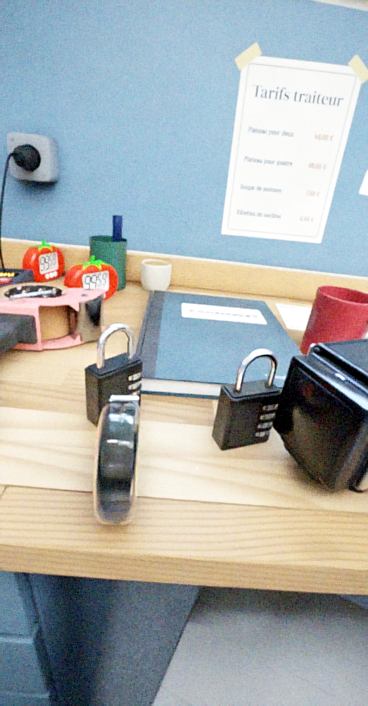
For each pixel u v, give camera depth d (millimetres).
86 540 206
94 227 677
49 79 560
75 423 301
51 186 641
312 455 232
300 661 246
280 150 608
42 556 205
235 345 431
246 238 685
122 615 833
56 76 558
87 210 662
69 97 572
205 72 555
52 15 519
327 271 716
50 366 381
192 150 610
